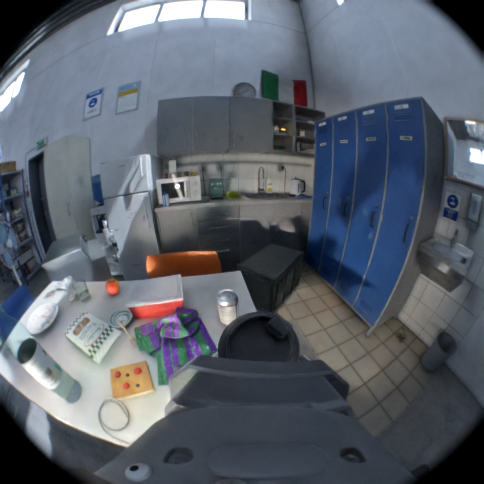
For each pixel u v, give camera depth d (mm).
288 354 139
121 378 250
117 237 1474
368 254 1094
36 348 100
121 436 111
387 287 908
